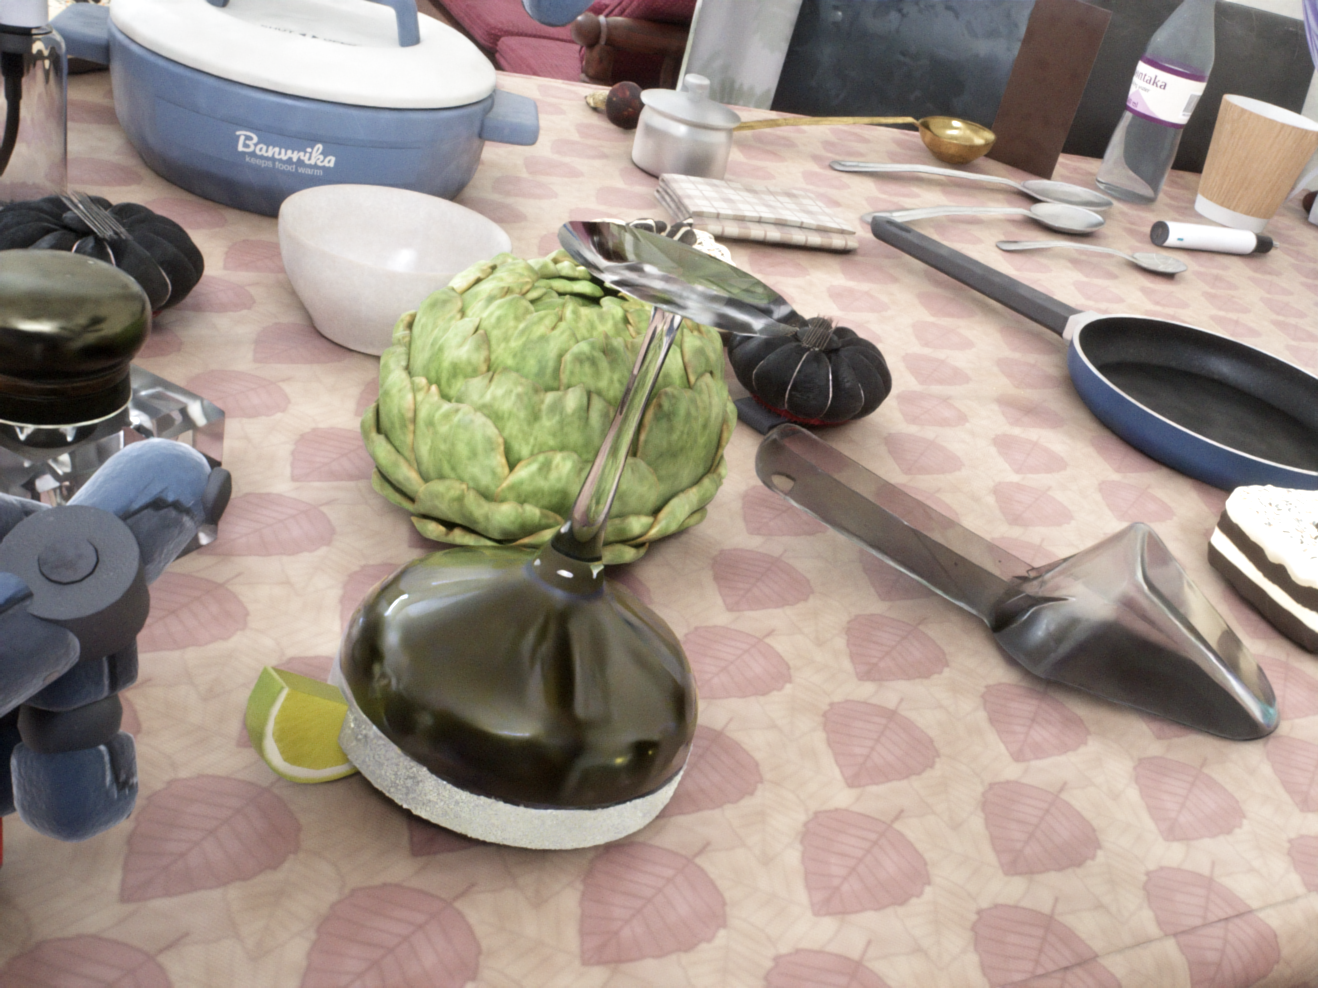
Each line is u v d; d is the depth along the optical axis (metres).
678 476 0.448
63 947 0.293
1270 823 0.455
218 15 0.647
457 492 0.420
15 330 0.350
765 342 0.601
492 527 0.424
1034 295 0.829
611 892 0.349
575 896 0.345
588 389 0.422
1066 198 1.182
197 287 0.584
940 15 1.558
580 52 2.175
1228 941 0.398
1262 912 0.414
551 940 0.331
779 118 1.064
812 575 0.515
